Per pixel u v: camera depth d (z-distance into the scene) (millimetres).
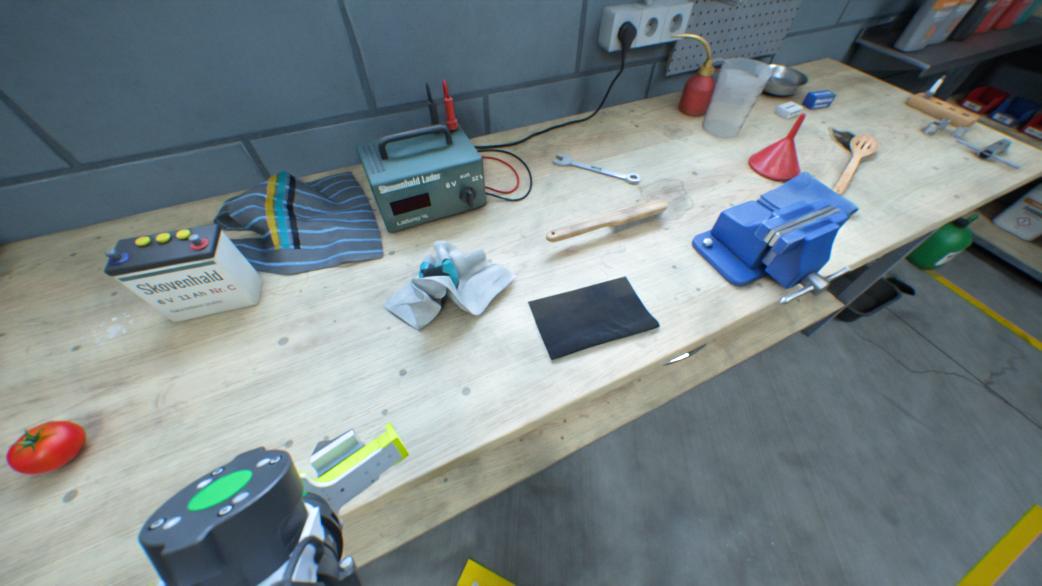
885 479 1316
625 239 725
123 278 495
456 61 789
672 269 680
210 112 666
